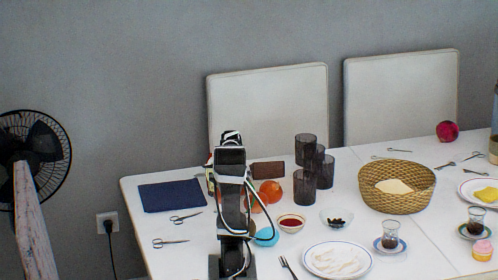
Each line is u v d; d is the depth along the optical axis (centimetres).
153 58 349.5
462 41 382.7
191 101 360.9
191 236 284.7
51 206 363.1
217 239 260.3
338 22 364.1
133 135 360.2
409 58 366.3
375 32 370.2
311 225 289.8
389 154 334.0
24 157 309.3
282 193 301.3
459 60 386.0
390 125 372.1
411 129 374.9
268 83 353.3
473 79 391.7
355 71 362.2
